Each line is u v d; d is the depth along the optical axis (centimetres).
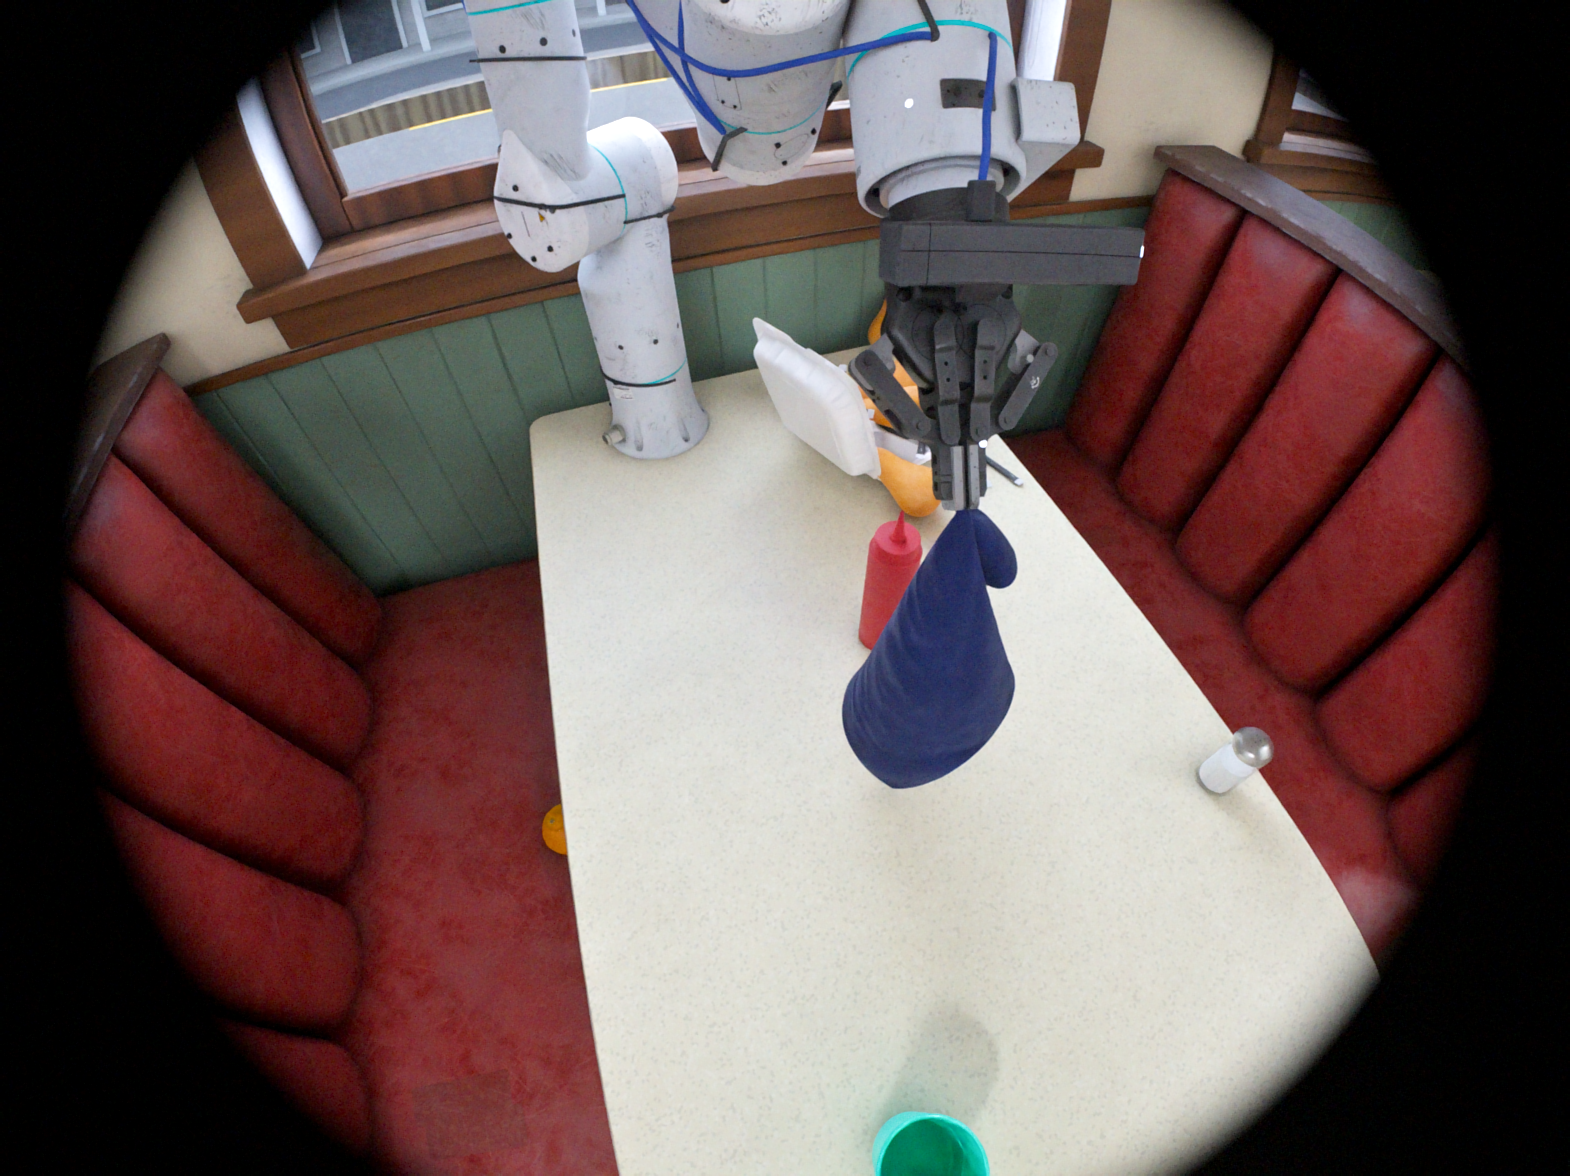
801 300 106.8
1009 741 64.8
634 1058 48.3
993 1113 44.7
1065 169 96.7
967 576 40.1
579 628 75.9
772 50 31.7
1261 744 53.6
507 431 108.0
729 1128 45.0
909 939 53.6
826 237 98.6
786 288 104.3
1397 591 77.6
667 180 72.0
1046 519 84.3
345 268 77.1
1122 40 86.4
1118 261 27.9
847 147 95.5
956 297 32.8
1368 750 83.1
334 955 71.8
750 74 33.2
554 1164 63.2
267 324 81.6
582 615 77.1
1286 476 90.7
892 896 55.9
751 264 99.3
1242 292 91.0
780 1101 46.1
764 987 51.6
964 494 36.8
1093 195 107.0
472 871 85.3
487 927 80.6
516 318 94.0
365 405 95.8
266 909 64.3
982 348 35.0
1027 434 142.9
